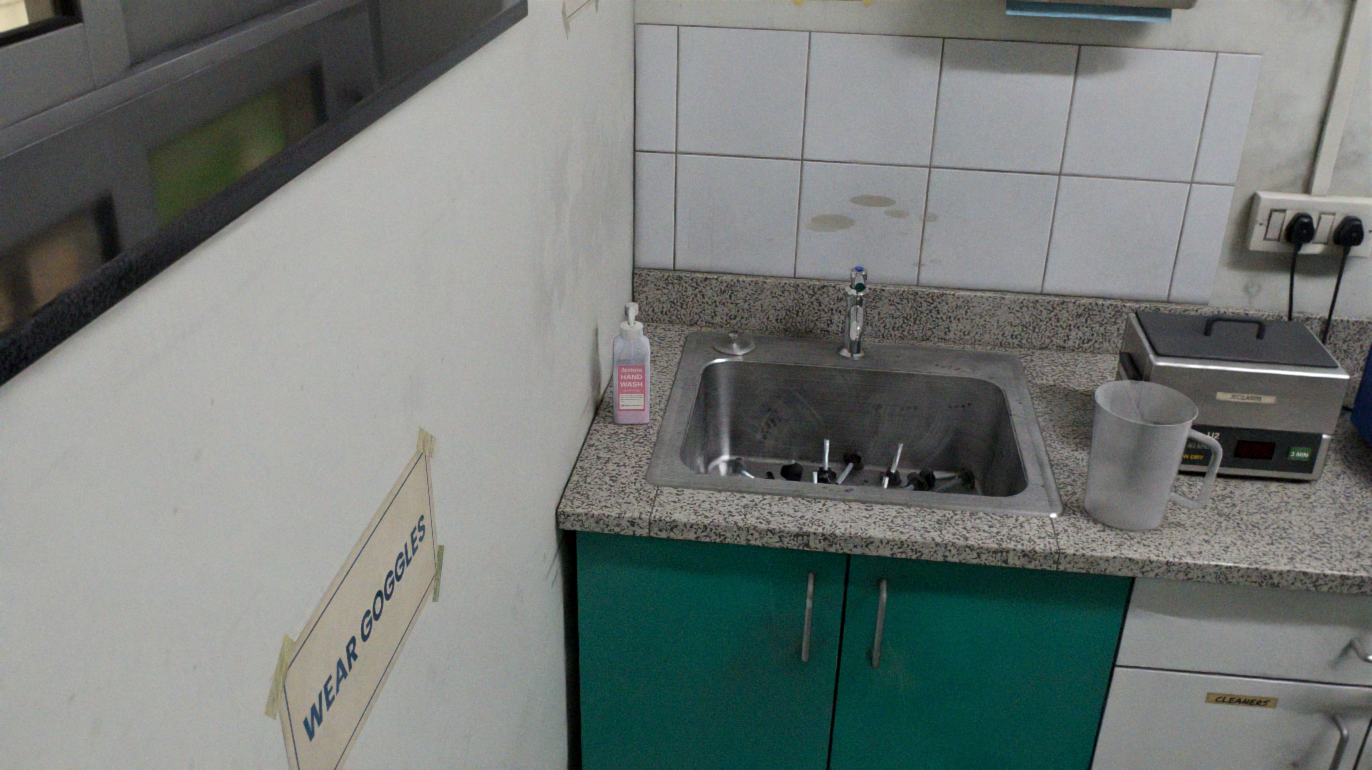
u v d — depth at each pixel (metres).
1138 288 1.932
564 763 1.710
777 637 1.585
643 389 1.692
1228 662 1.520
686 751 1.690
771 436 1.961
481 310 1.114
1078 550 1.455
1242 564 1.434
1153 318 1.669
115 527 0.536
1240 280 1.913
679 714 1.662
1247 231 1.868
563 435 1.537
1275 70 1.768
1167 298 1.933
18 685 0.473
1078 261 1.925
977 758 1.634
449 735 1.106
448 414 1.034
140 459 0.553
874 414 1.926
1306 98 1.780
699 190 1.949
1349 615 1.470
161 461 0.572
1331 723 1.542
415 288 0.924
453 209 1.005
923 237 1.938
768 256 1.984
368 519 0.858
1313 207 1.817
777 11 1.819
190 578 0.607
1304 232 1.809
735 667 1.615
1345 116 1.771
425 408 0.970
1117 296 1.942
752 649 1.599
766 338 1.989
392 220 0.863
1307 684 1.521
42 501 0.482
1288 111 1.791
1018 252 1.930
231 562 0.651
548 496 1.472
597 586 1.584
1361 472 1.638
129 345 0.537
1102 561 1.452
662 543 1.542
